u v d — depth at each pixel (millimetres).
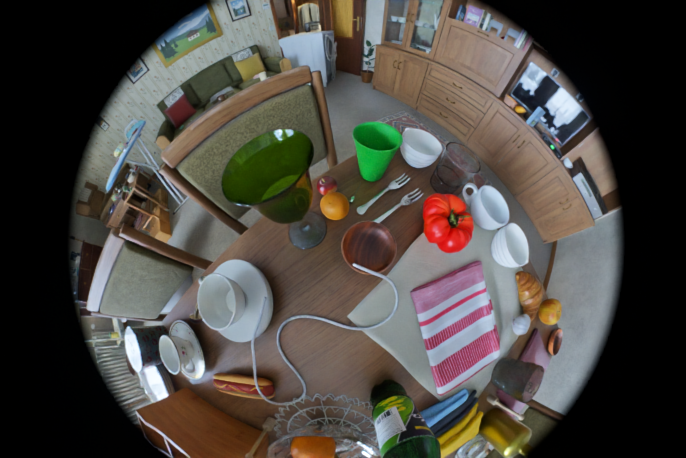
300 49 1157
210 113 157
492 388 186
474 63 617
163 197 1184
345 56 1664
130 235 143
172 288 295
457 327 229
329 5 785
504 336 221
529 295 207
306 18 1420
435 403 194
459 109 1100
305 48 1147
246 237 292
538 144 632
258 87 175
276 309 255
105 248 96
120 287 143
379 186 318
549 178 693
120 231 122
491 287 255
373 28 1036
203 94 1124
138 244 167
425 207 262
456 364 206
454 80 882
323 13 964
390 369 223
